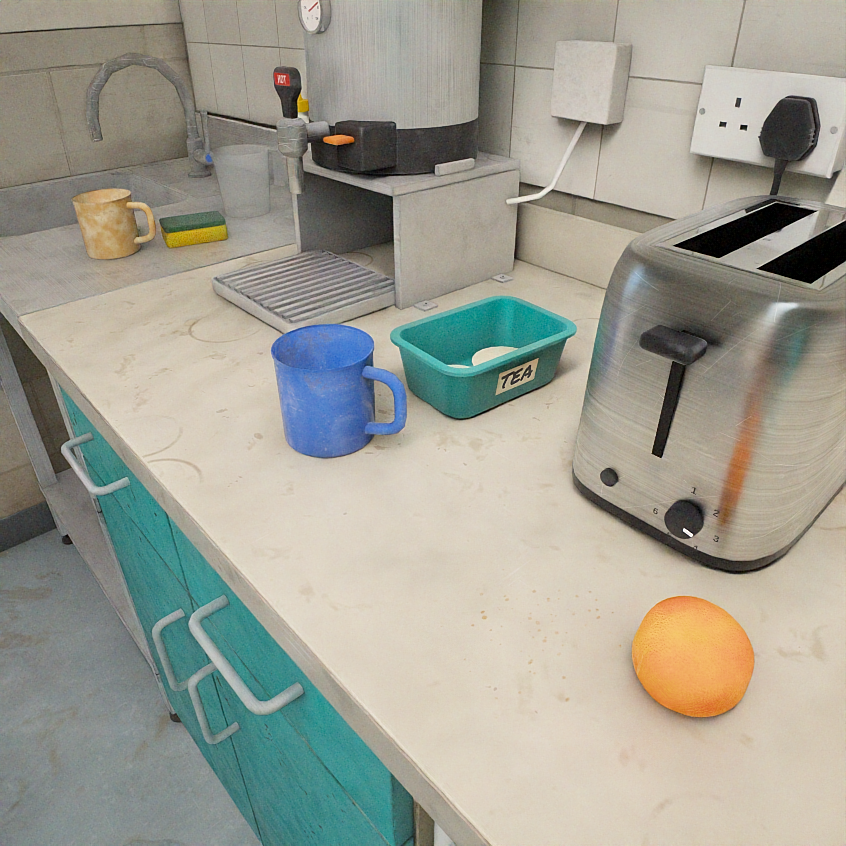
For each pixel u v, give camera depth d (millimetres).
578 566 448
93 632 1513
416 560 453
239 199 1257
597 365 453
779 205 518
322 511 496
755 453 386
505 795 318
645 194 803
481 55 909
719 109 659
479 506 501
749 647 342
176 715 1326
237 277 847
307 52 746
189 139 1381
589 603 420
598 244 847
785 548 440
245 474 534
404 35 684
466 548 463
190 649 836
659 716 352
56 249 1019
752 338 362
